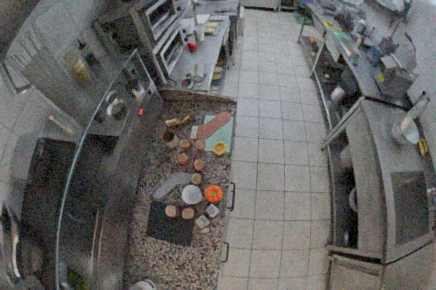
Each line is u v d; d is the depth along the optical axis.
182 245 0.704
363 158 0.995
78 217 0.464
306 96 2.140
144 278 0.612
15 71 0.214
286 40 2.847
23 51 0.221
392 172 0.746
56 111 0.490
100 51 0.694
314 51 2.304
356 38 1.376
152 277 0.619
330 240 1.322
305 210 1.490
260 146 1.825
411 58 0.619
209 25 1.445
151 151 0.938
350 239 1.135
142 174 0.875
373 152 0.883
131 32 0.763
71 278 0.365
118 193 0.581
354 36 1.398
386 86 0.929
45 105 0.419
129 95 0.742
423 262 0.400
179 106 1.081
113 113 0.638
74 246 0.405
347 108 1.641
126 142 0.633
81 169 0.615
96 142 0.721
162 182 0.852
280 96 2.143
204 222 0.671
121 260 0.535
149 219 0.758
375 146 0.840
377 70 1.013
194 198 0.805
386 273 0.476
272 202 1.550
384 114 0.951
